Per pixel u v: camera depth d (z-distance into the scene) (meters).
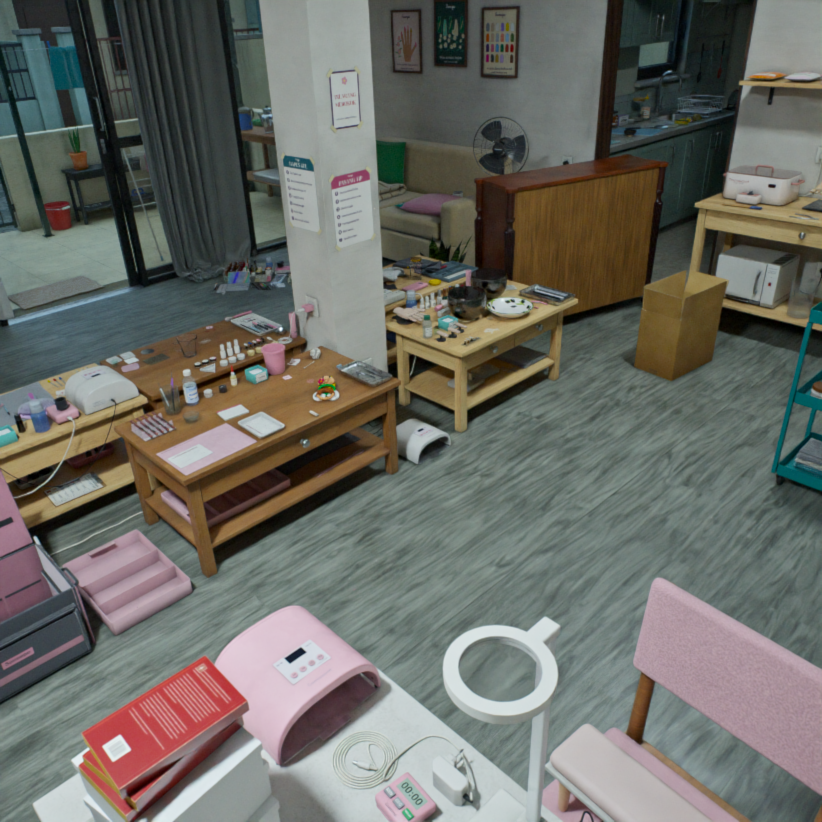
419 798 1.098
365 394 2.951
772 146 4.255
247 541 2.882
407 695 1.290
